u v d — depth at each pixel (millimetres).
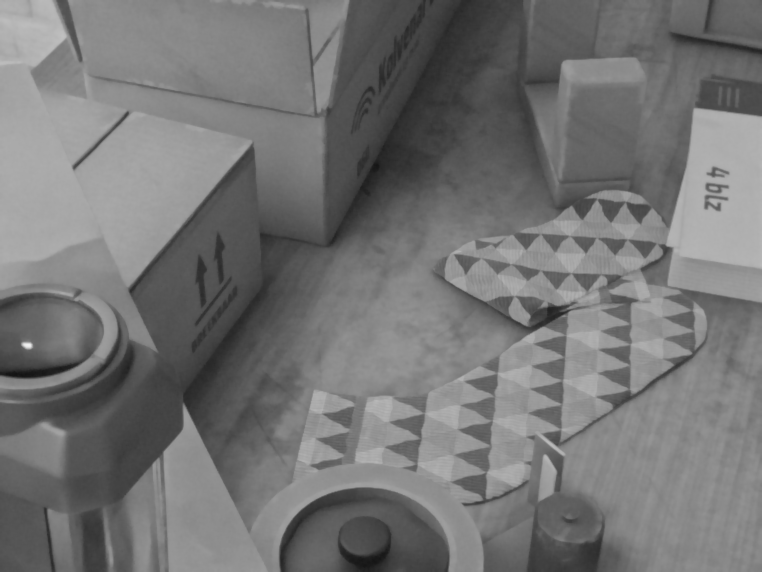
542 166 916
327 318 802
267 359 774
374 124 902
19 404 260
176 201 708
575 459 718
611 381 759
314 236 850
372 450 717
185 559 408
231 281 773
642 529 682
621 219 874
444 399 747
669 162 931
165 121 766
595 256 840
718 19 1040
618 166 868
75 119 766
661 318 801
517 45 1050
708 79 957
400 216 880
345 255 848
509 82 1008
